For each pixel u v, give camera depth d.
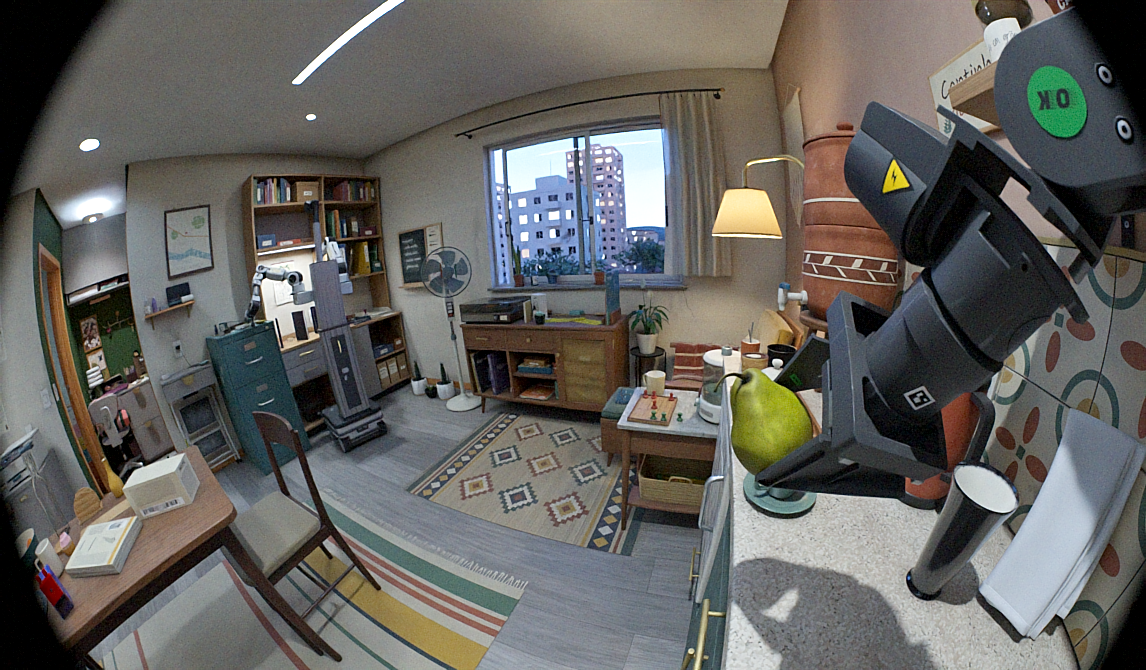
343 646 0.744
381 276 3.053
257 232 1.858
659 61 1.609
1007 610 0.094
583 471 1.888
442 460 2.008
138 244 0.853
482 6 0.968
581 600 1.083
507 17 1.091
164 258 1.099
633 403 1.402
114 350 1.135
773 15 0.945
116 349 1.161
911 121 0.081
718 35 1.234
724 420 0.822
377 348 2.951
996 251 0.059
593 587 1.141
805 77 1.018
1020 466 0.204
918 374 0.105
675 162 1.912
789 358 0.840
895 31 0.327
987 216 0.059
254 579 0.506
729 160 1.850
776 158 0.998
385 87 1.508
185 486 0.442
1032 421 0.195
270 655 0.573
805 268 0.706
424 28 1.035
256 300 1.491
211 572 0.788
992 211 0.059
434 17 0.969
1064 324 0.138
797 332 1.409
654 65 1.666
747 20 1.042
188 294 1.337
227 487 1.436
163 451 1.541
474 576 1.180
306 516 0.850
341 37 0.867
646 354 2.218
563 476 1.850
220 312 1.646
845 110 0.756
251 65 0.704
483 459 2.026
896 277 0.565
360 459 1.978
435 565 1.217
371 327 3.209
